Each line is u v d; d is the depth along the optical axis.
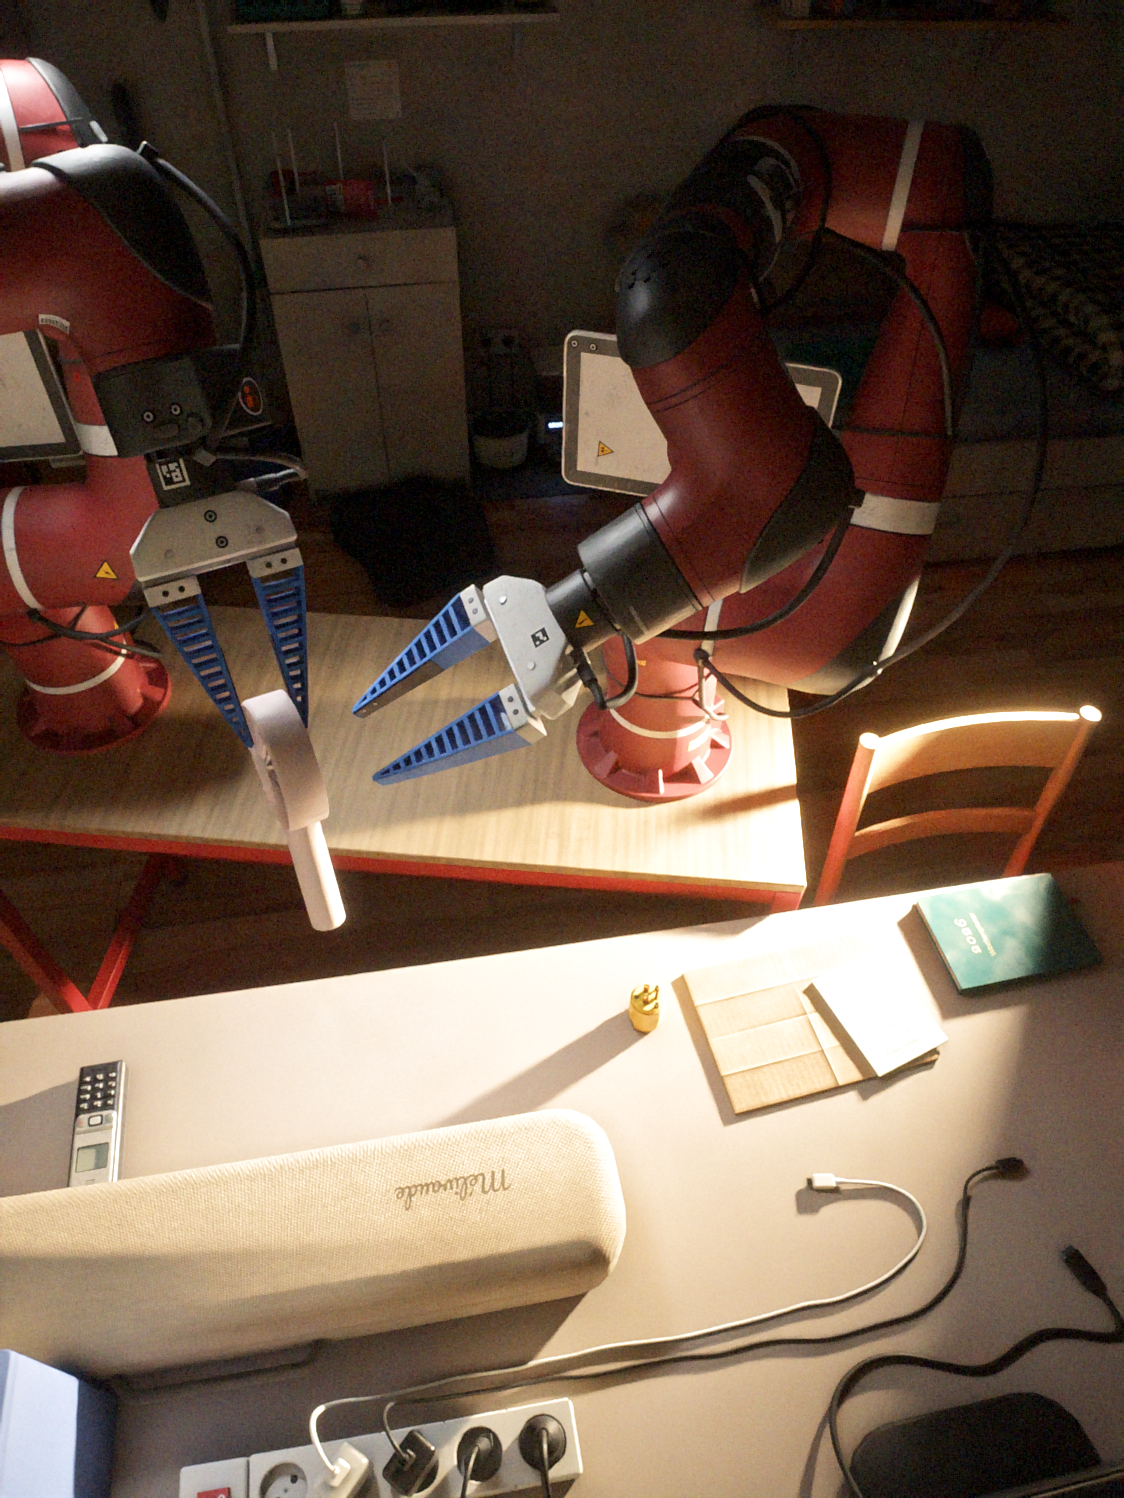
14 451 1.016
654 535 0.610
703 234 0.562
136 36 2.310
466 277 2.905
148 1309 0.774
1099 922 1.151
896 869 2.094
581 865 1.163
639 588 0.617
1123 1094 1.008
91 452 0.964
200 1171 0.855
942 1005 1.077
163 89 2.405
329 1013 1.063
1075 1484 0.501
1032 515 2.698
